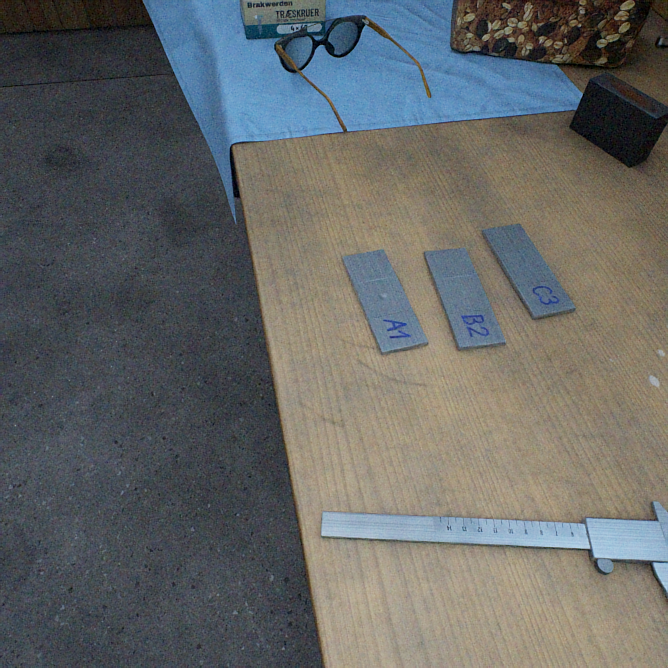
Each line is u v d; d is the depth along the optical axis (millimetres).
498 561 340
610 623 321
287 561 1185
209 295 1631
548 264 499
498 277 487
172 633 1094
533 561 341
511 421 400
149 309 1591
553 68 717
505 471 376
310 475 369
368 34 755
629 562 341
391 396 409
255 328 1563
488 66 713
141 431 1357
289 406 401
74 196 1877
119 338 1525
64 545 1188
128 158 2015
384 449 383
